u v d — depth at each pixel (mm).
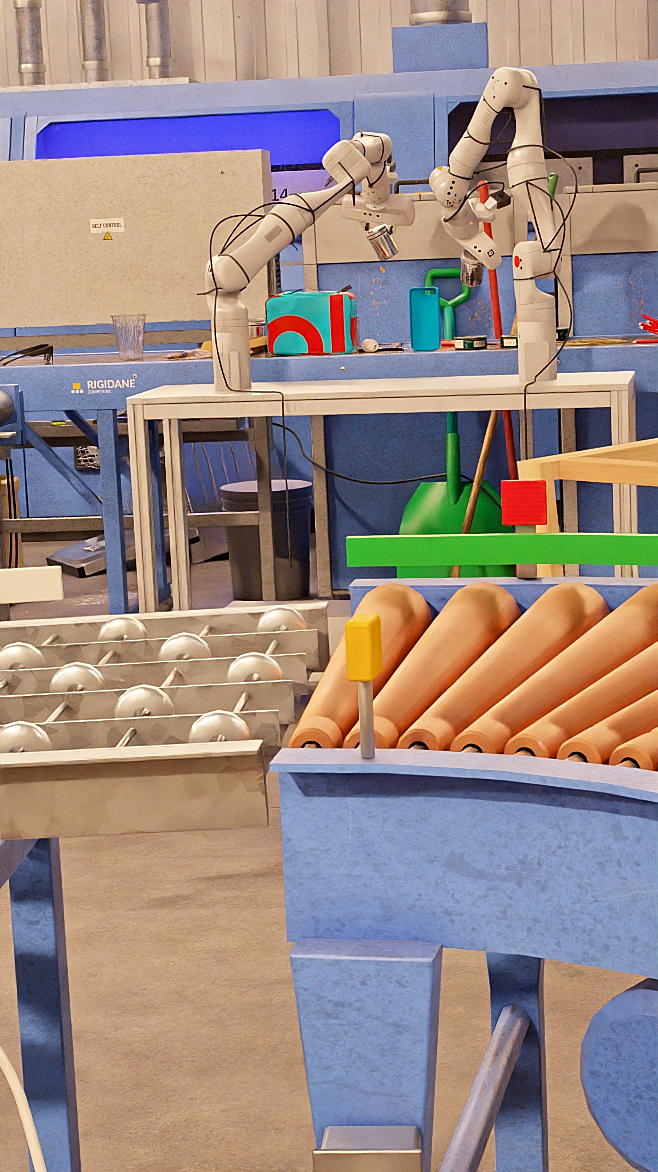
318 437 6451
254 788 1523
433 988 1427
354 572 6526
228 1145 2855
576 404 4960
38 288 6363
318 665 1935
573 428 6132
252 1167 2786
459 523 6302
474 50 8514
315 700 1575
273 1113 2951
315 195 5267
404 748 1469
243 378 5244
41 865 2077
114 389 5579
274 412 5093
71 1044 2144
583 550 2005
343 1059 1444
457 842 1430
